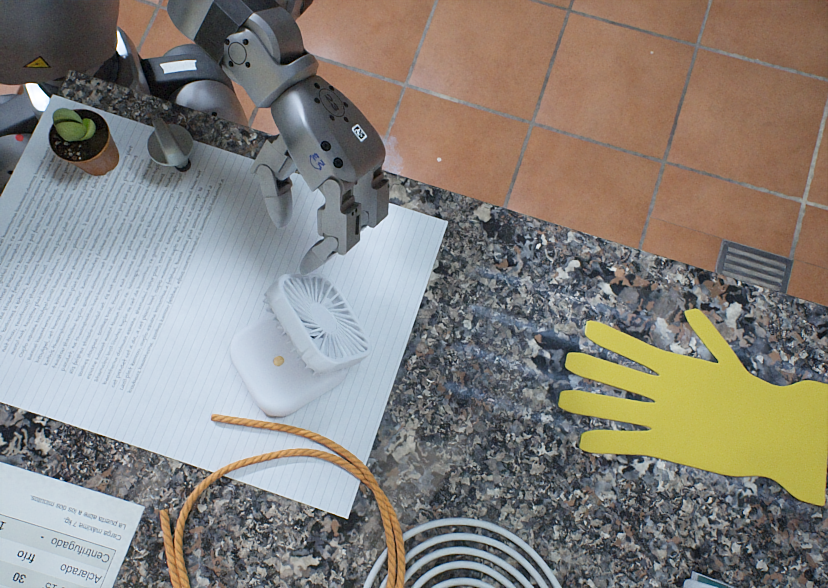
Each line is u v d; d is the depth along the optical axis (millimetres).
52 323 729
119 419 706
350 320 695
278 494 690
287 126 575
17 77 818
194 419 707
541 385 717
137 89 929
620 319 734
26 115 956
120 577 673
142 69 979
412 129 1750
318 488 691
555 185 1716
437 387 716
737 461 699
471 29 1817
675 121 1759
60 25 757
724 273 1666
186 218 757
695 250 1678
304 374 694
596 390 716
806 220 1697
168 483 693
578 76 1787
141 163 772
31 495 689
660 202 1707
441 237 754
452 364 722
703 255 1675
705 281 745
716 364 721
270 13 575
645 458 701
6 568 674
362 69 1789
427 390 715
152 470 695
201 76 987
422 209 762
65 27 763
